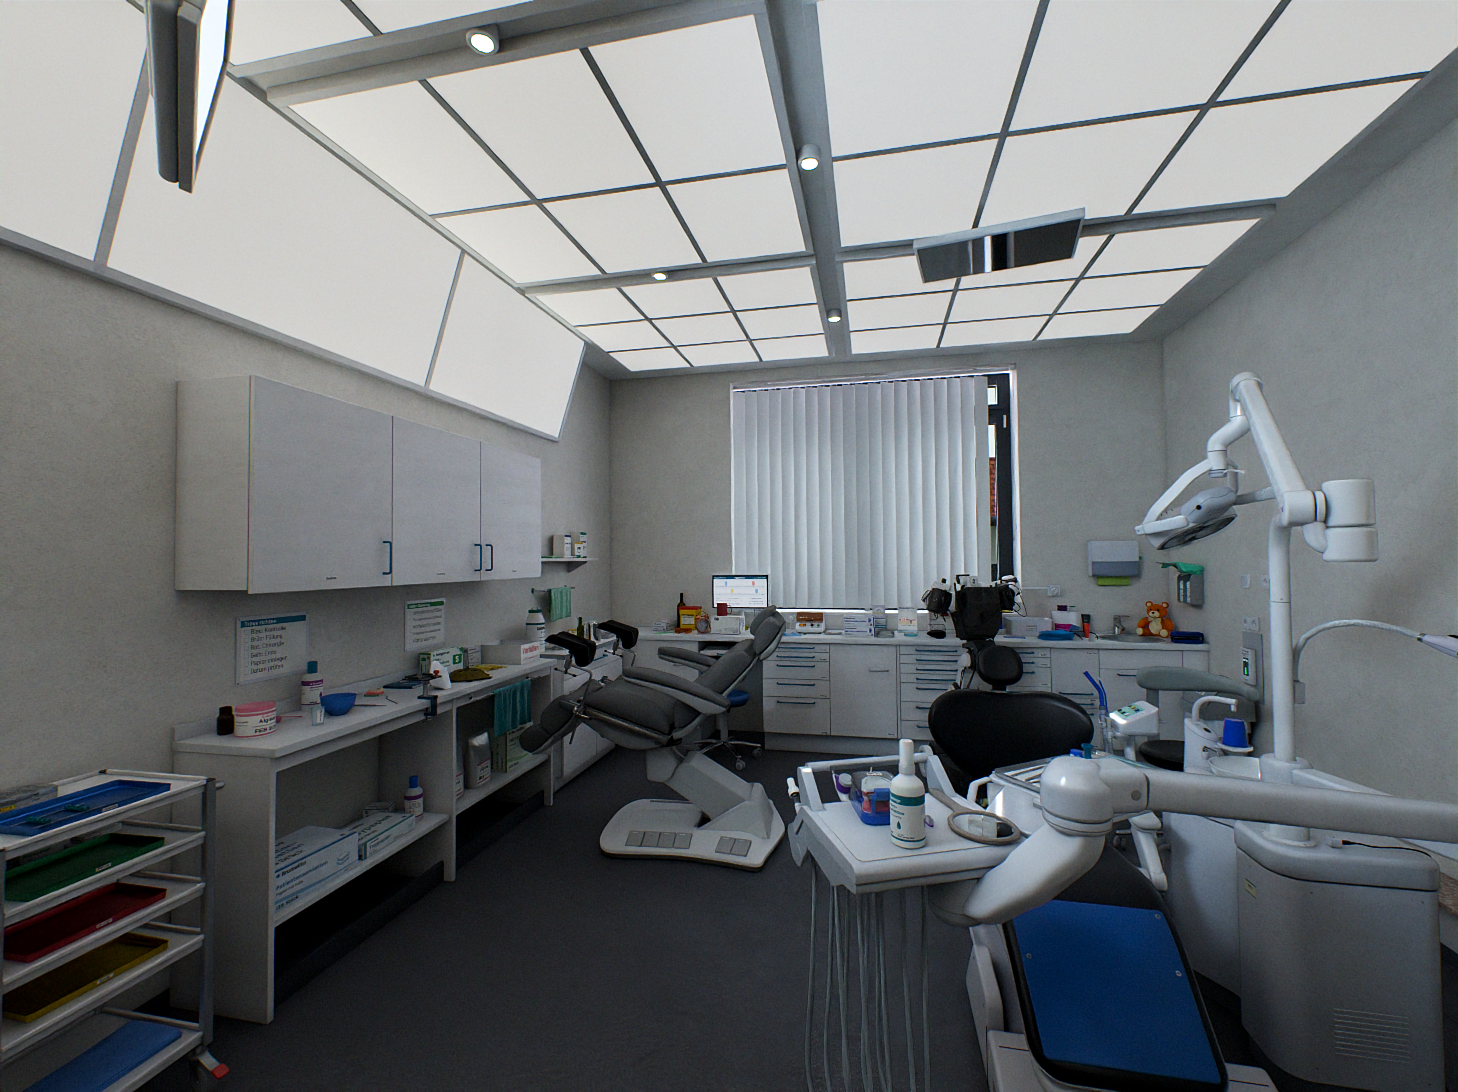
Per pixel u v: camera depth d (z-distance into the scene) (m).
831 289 3.744
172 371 2.087
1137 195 2.721
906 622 4.856
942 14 1.803
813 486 5.270
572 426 4.877
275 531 2.094
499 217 2.848
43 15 1.613
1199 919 2.054
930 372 5.066
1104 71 2.021
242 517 2.028
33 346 1.741
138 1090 1.723
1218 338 3.909
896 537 5.080
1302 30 1.870
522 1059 1.817
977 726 2.630
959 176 2.573
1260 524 3.514
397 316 2.922
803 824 1.357
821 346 4.628
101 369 1.894
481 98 2.114
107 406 1.908
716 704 2.931
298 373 2.547
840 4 1.767
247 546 2.022
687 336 4.394
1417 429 2.495
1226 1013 1.973
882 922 1.307
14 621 1.694
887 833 1.213
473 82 2.043
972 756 2.599
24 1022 1.404
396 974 2.196
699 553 5.378
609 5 1.811
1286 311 3.268
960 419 5.054
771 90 2.086
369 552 2.484
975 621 3.830
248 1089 1.722
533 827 3.395
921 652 4.461
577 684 4.074
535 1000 2.060
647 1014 1.992
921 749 4.145
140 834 1.732
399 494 2.646
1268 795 1.062
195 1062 1.691
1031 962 1.555
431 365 3.199
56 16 1.635
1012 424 5.040
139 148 1.869
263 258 2.289
